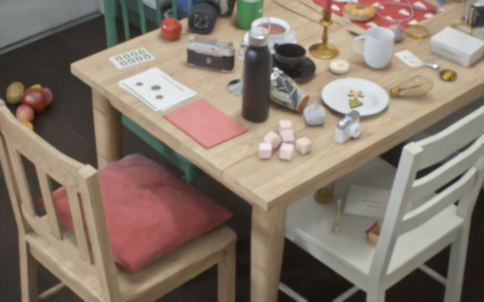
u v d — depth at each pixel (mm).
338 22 3153
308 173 2532
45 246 2730
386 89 2853
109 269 2480
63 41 4509
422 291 3298
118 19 4680
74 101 4126
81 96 4157
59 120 4016
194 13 3031
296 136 2657
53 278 3295
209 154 2583
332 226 2836
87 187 2297
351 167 2728
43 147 2372
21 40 4509
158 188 2752
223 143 2622
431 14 3220
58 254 2707
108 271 2481
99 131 3028
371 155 2770
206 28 3059
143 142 3914
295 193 2502
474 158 2662
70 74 4290
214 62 2884
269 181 2502
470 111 3665
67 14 4608
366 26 3139
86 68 2894
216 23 3122
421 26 3136
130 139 3927
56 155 2346
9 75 4273
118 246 2587
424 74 2925
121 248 2583
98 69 2891
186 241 2713
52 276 3302
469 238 3516
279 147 2616
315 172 2536
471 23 3145
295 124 2700
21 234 2783
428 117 2778
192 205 2734
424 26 3155
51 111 4065
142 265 2581
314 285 3310
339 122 2619
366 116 2741
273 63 2921
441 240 2829
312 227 2830
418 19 3188
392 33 2909
